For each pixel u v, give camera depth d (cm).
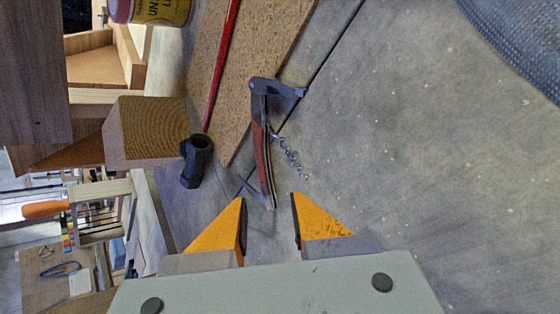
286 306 8.1
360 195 18.8
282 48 22.5
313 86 21.0
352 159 19.0
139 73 71.6
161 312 8.3
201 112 36.2
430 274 15.7
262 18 24.0
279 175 25.6
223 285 8.9
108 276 211.3
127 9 31.2
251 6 25.1
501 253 13.0
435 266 15.4
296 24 20.9
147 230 76.8
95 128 100.2
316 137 21.4
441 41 13.9
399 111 16.0
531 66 11.3
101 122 100.8
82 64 71.3
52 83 46.4
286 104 23.6
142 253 85.8
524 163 12.0
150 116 38.0
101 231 96.7
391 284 8.2
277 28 22.7
